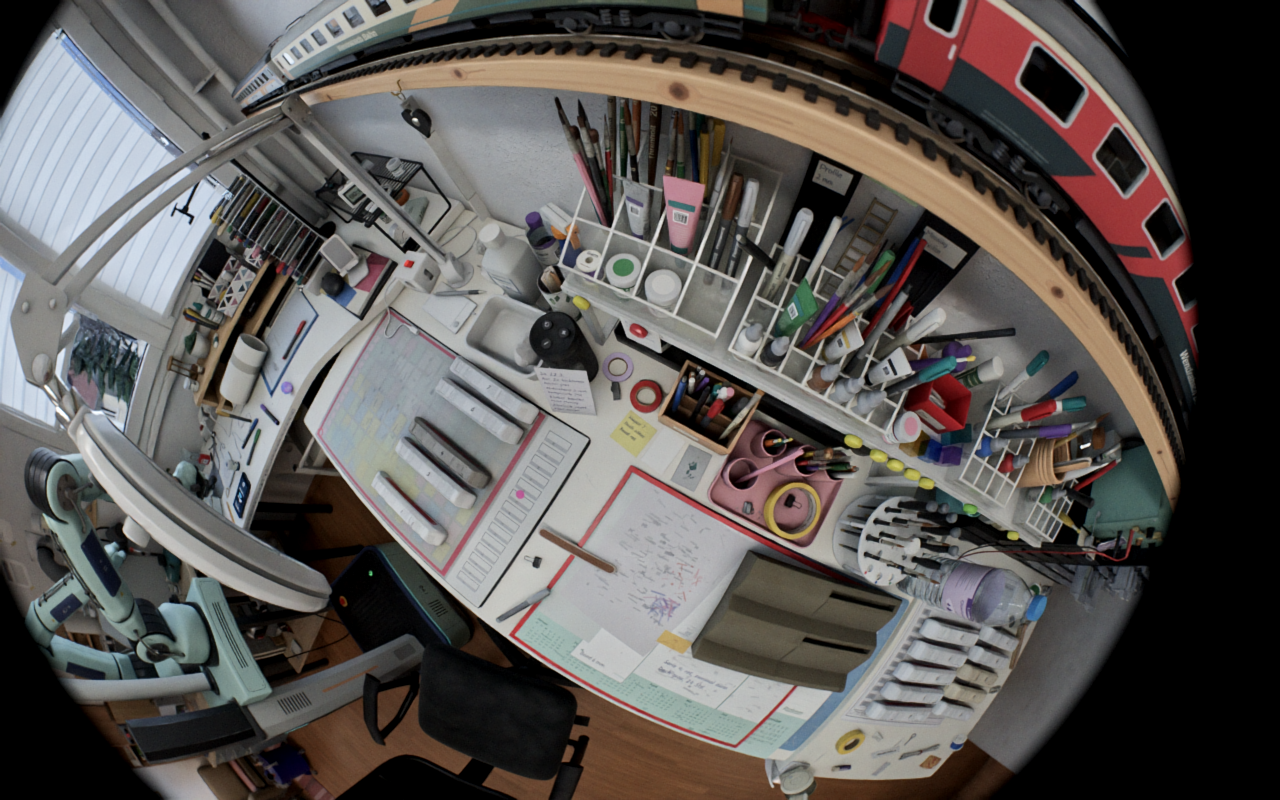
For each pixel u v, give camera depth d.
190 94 0.385
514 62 0.167
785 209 0.342
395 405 0.711
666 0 0.097
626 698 0.399
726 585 0.450
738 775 0.574
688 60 0.125
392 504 0.591
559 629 0.477
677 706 0.373
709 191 0.331
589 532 0.533
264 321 0.908
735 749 0.298
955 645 0.226
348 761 0.767
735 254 0.327
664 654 0.424
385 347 0.774
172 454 0.714
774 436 0.499
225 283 0.723
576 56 0.151
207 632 0.279
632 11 0.115
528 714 0.581
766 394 0.472
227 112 0.549
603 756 0.766
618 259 0.394
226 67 0.456
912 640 0.284
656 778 0.659
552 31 0.169
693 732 0.338
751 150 0.302
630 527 0.523
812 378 0.309
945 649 0.222
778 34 0.132
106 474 0.051
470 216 0.867
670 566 0.484
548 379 0.553
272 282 0.886
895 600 0.306
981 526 0.266
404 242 0.792
